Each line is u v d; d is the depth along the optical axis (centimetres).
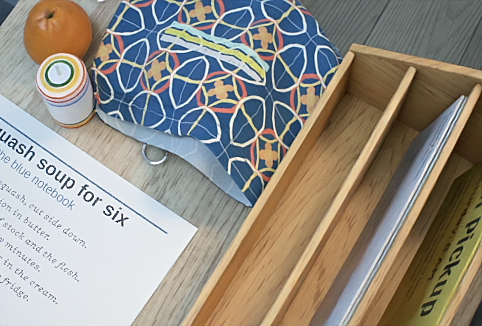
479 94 53.9
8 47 68.8
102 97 66.0
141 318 61.4
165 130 62.7
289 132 64.1
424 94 59.7
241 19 65.7
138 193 64.4
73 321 61.1
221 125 59.6
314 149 65.0
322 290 61.3
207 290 54.5
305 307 60.9
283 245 62.4
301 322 60.5
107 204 64.1
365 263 53.7
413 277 58.4
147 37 66.6
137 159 65.5
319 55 64.5
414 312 52.4
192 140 60.3
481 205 51.9
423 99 60.4
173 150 62.9
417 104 61.6
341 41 158.6
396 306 58.0
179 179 64.9
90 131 66.2
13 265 62.4
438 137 54.9
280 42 64.7
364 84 63.7
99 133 66.2
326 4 161.3
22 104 67.0
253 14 65.7
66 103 61.8
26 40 64.9
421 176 53.3
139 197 64.3
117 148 65.8
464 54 158.1
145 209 64.0
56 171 65.0
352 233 62.8
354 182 54.5
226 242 63.3
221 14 65.9
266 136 62.3
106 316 61.2
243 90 61.0
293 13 65.7
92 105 65.3
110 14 69.8
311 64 64.7
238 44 63.4
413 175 55.7
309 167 64.5
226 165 59.7
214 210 64.1
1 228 63.4
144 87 64.6
